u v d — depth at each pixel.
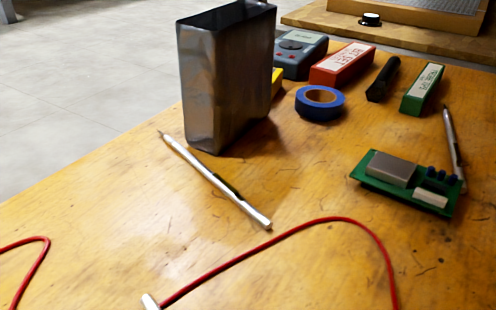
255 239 0.294
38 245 0.281
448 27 0.847
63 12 1.578
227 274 0.266
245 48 0.353
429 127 0.450
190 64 0.335
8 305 0.240
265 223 0.298
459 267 0.279
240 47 0.346
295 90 0.521
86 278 0.259
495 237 0.305
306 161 0.382
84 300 0.245
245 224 0.306
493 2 1.130
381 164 0.344
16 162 0.720
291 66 0.532
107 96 0.961
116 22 1.490
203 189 0.340
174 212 0.315
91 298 0.246
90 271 0.263
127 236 0.291
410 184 0.336
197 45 0.320
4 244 0.280
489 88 0.552
